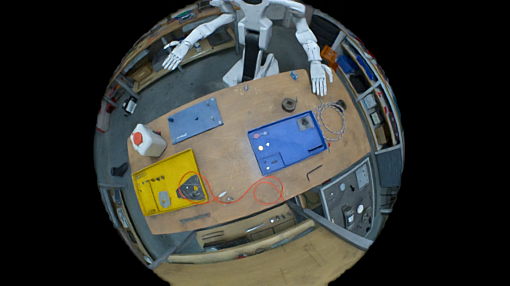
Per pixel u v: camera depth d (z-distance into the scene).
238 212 0.571
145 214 0.543
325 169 0.600
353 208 0.603
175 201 0.571
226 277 0.317
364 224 0.578
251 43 0.773
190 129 0.613
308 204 1.136
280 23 1.829
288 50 1.762
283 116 0.637
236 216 0.568
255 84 0.662
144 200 0.565
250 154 0.609
